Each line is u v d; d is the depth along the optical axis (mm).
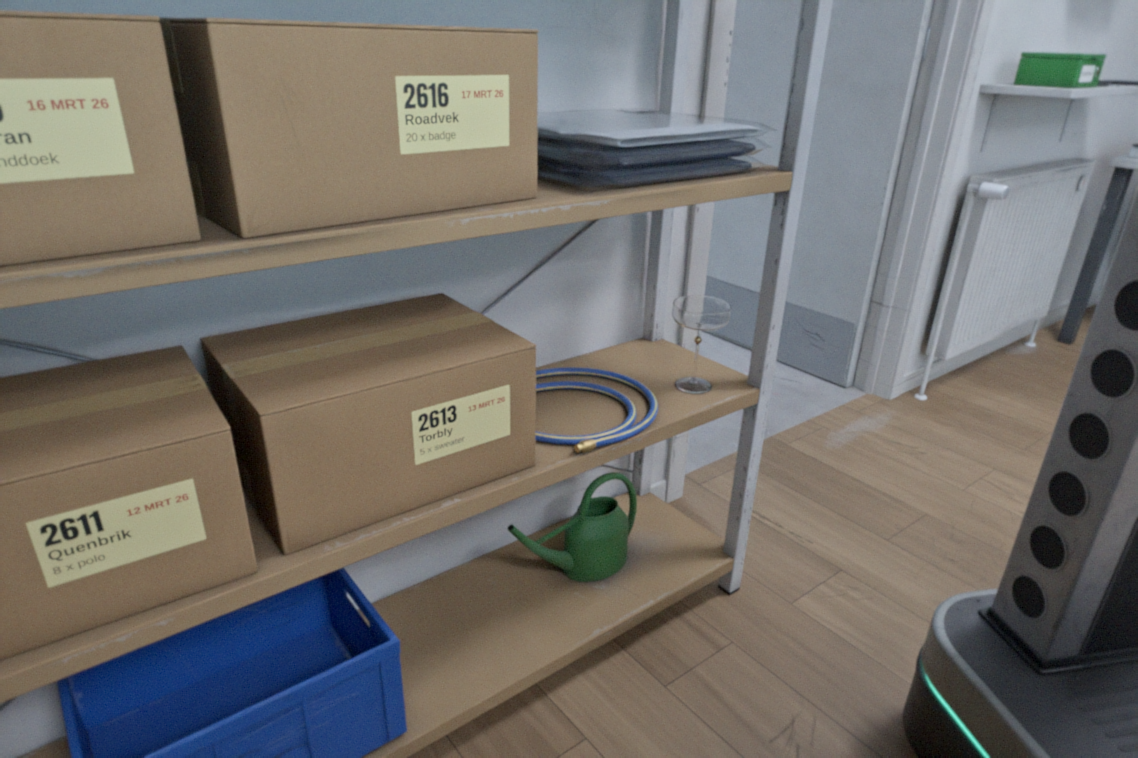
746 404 1390
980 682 1079
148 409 836
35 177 632
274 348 1006
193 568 840
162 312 1031
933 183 2231
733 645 1482
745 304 2862
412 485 999
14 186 625
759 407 1418
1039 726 1010
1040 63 2082
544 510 1667
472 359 989
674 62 1369
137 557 798
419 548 1478
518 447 1092
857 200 2391
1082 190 2708
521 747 1257
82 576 772
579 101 1334
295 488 894
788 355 2760
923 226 2287
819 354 2650
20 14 590
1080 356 1003
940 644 1151
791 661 1447
